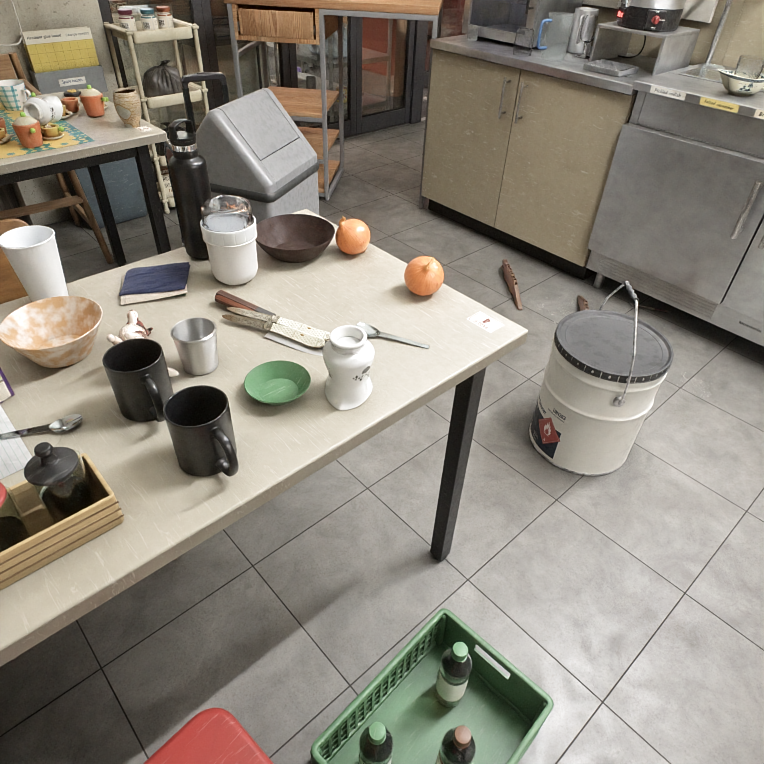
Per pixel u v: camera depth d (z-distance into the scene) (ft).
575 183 8.104
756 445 6.241
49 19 8.360
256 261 3.775
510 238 9.615
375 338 3.381
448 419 6.392
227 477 2.536
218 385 3.010
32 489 2.300
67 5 8.420
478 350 3.325
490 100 8.569
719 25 7.419
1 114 6.461
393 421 2.946
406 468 5.817
